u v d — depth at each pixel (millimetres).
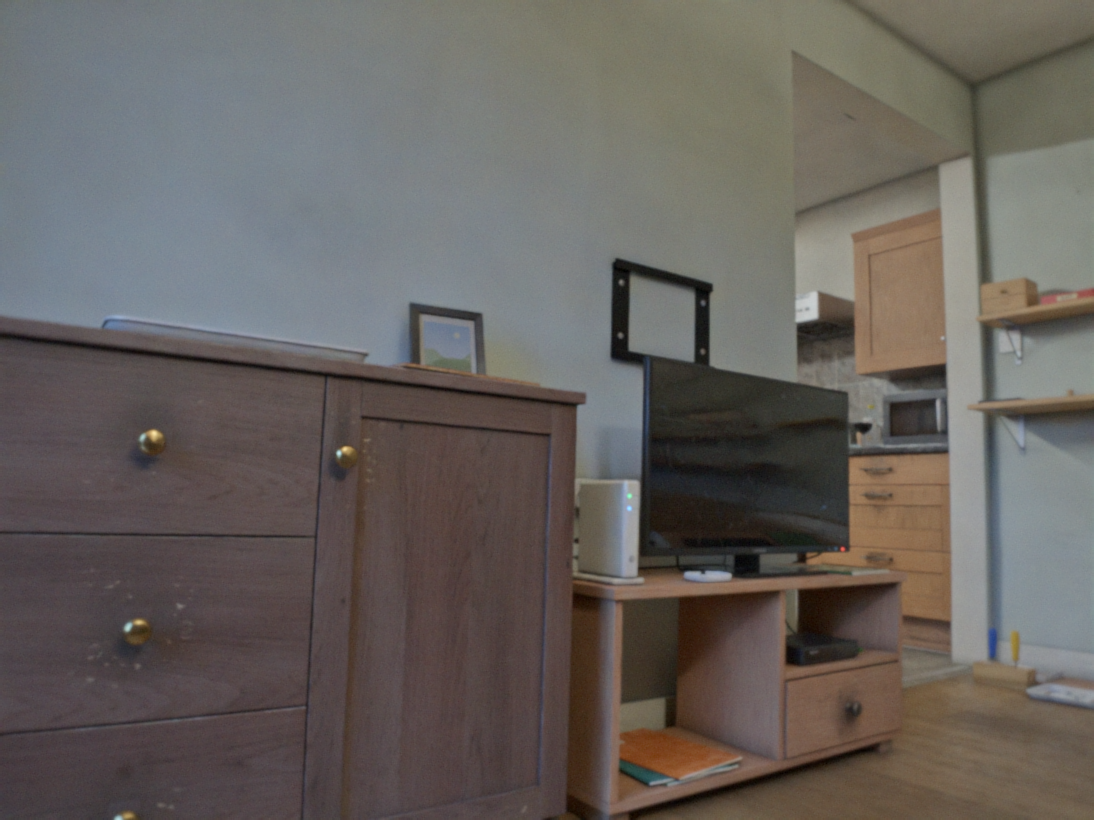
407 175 1698
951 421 3196
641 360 2019
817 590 2155
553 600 1331
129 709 953
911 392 3679
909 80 2970
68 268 1311
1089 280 2842
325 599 1107
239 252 1480
